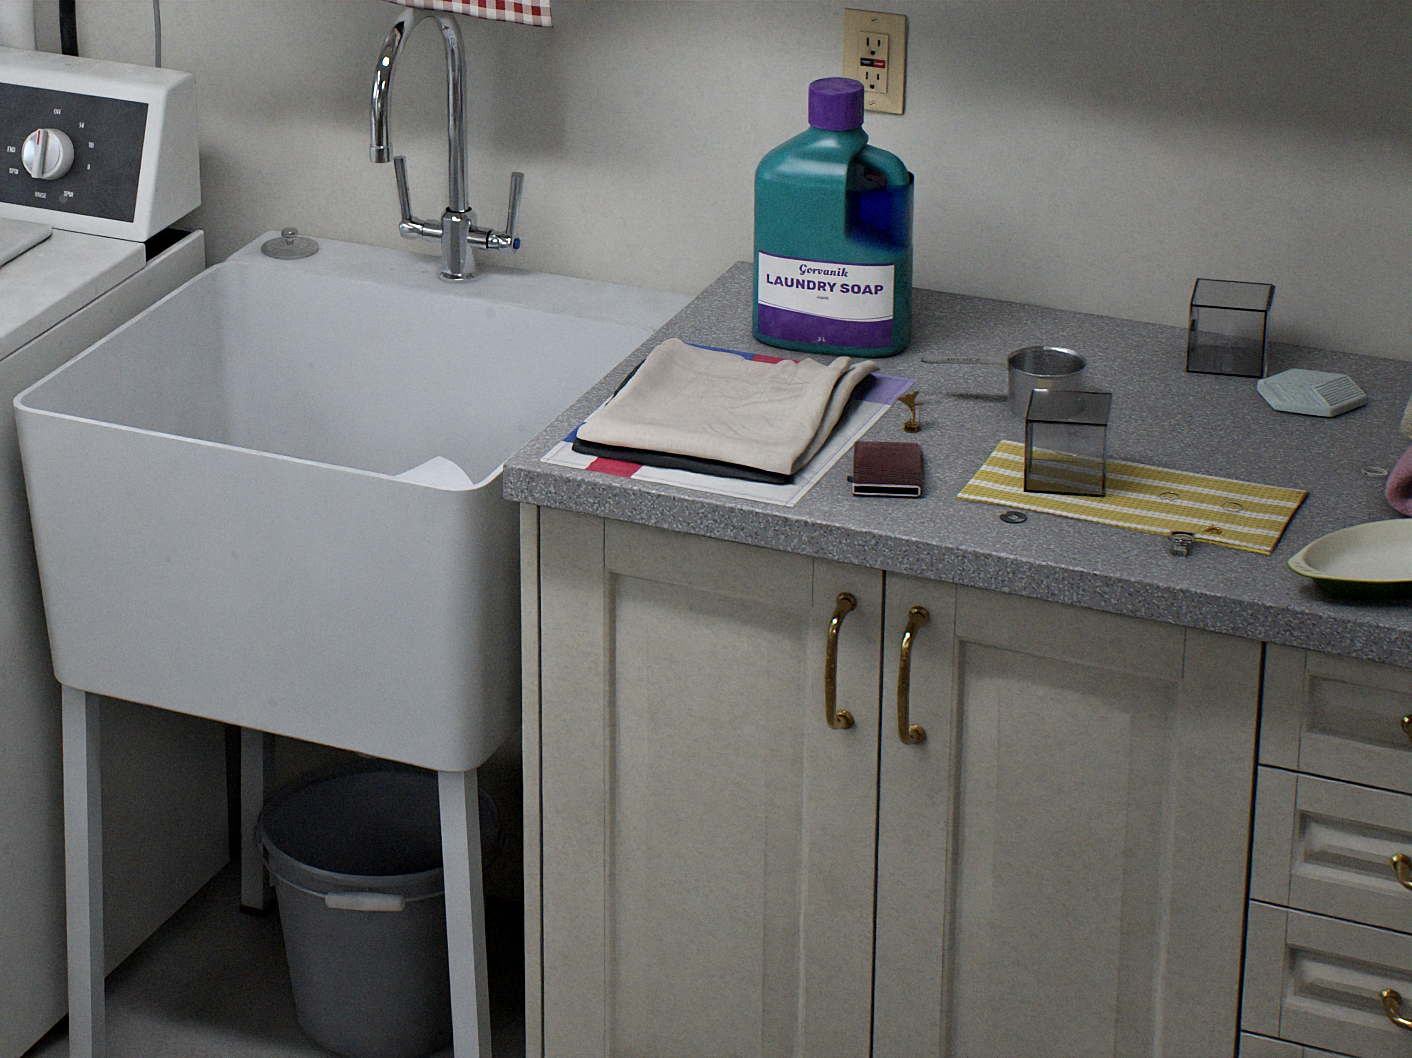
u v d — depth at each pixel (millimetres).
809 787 3731
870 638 3642
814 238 3922
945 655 3608
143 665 4084
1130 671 3521
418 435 4368
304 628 3956
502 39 4309
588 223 4333
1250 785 3498
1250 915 3542
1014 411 3802
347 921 4289
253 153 4524
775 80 4160
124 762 4469
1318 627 3370
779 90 4162
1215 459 3683
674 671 3763
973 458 3705
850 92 3882
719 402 3810
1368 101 3847
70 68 4409
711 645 3733
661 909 3866
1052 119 4018
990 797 3638
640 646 3776
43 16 4606
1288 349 3940
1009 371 3798
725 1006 3867
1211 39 3905
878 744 3678
